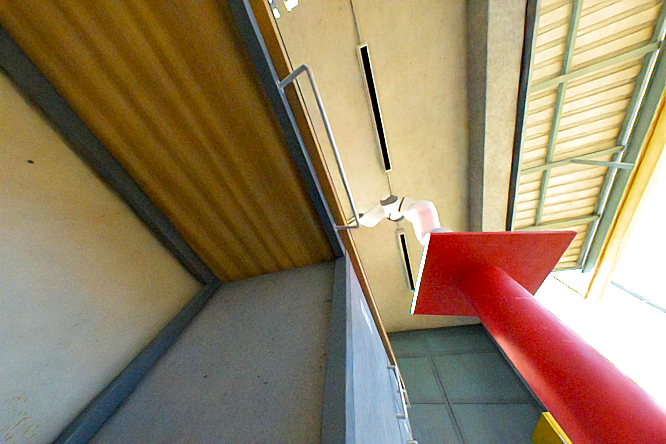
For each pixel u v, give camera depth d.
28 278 0.360
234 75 0.381
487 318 0.369
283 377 0.324
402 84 1.549
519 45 1.217
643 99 2.026
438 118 1.641
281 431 0.260
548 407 0.261
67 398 0.364
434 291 0.498
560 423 0.246
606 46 1.972
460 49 1.410
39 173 0.407
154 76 0.396
